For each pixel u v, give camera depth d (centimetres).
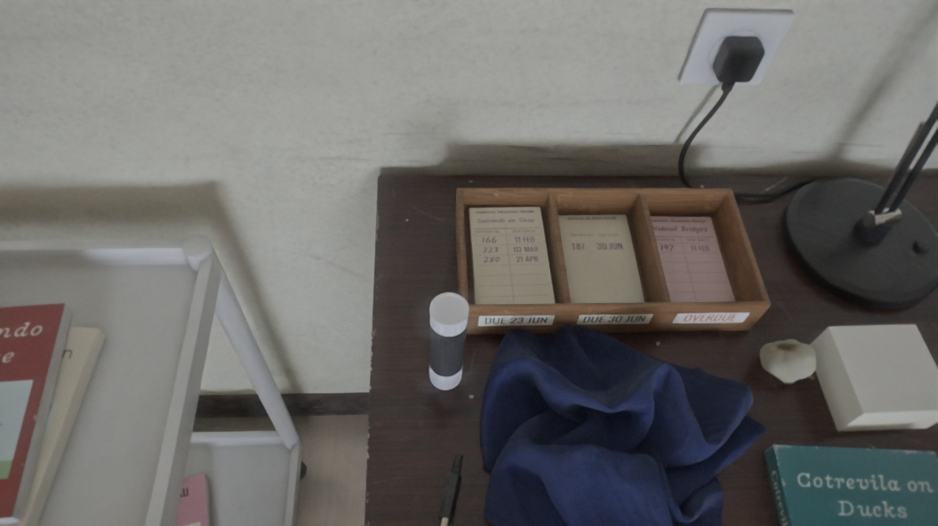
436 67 65.6
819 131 75.2
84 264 72.1
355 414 138.3
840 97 71.0
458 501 56.5
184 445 62.0
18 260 71.7
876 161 79.9
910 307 69.5
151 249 71.2
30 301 69.4
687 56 65.3
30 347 62.4
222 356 115.5
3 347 62.3
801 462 57.7
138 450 61.5
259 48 62.8
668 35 63.5
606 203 71.2
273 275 95.1
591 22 61.9
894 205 68.9
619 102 70.4
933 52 66.4
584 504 55.6
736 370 64.5
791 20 61.5
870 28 63.7
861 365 60.3
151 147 73.0
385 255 69.9
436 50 63.9
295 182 78.8
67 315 65.4
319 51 63.4
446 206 73.8
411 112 70.4
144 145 72.7
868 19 62.8
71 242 71.0
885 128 75.2
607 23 62.1
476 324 63.5
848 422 59.9
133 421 63.0
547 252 70.3
